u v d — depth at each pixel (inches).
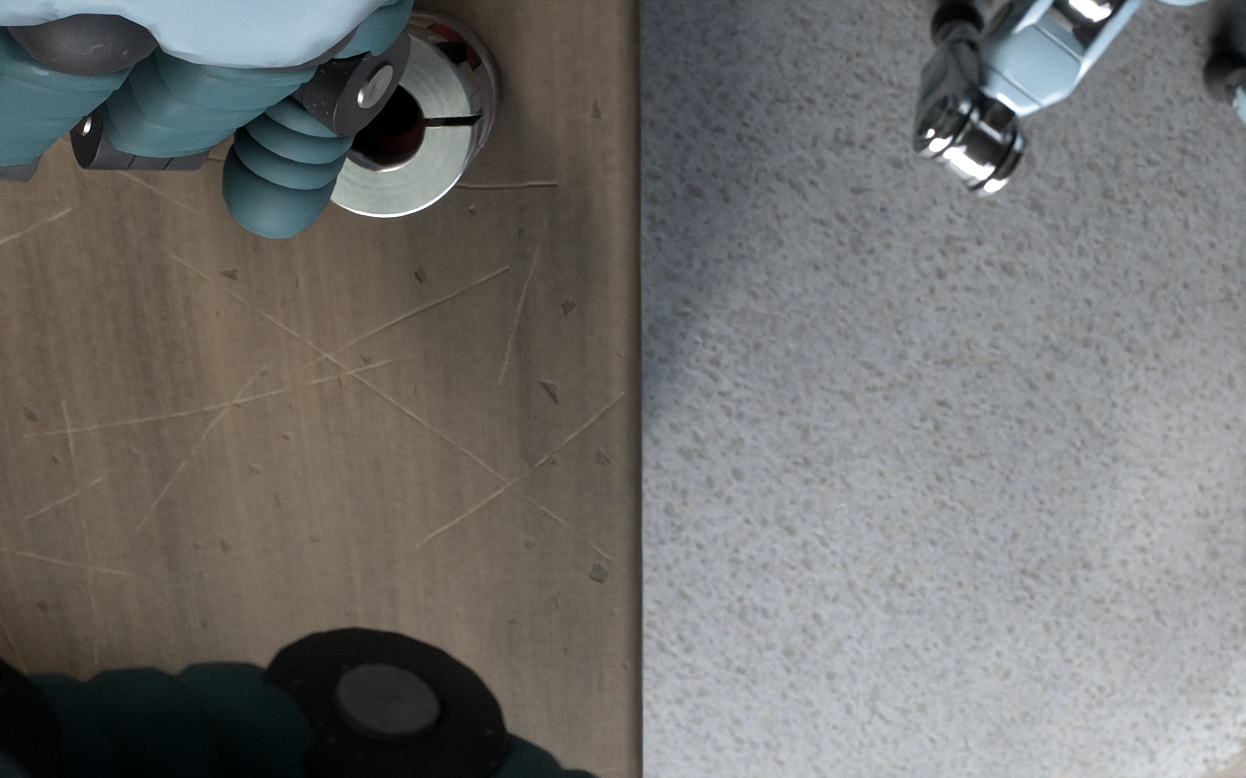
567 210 8.58
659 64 38.58
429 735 2.06
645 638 47.69
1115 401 43.18
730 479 44.72
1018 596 46.70
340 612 10.02
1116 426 43.60
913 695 48.73
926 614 47.07
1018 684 48.49
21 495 9.63
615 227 8.62
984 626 47.29
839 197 40.30
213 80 3.96
